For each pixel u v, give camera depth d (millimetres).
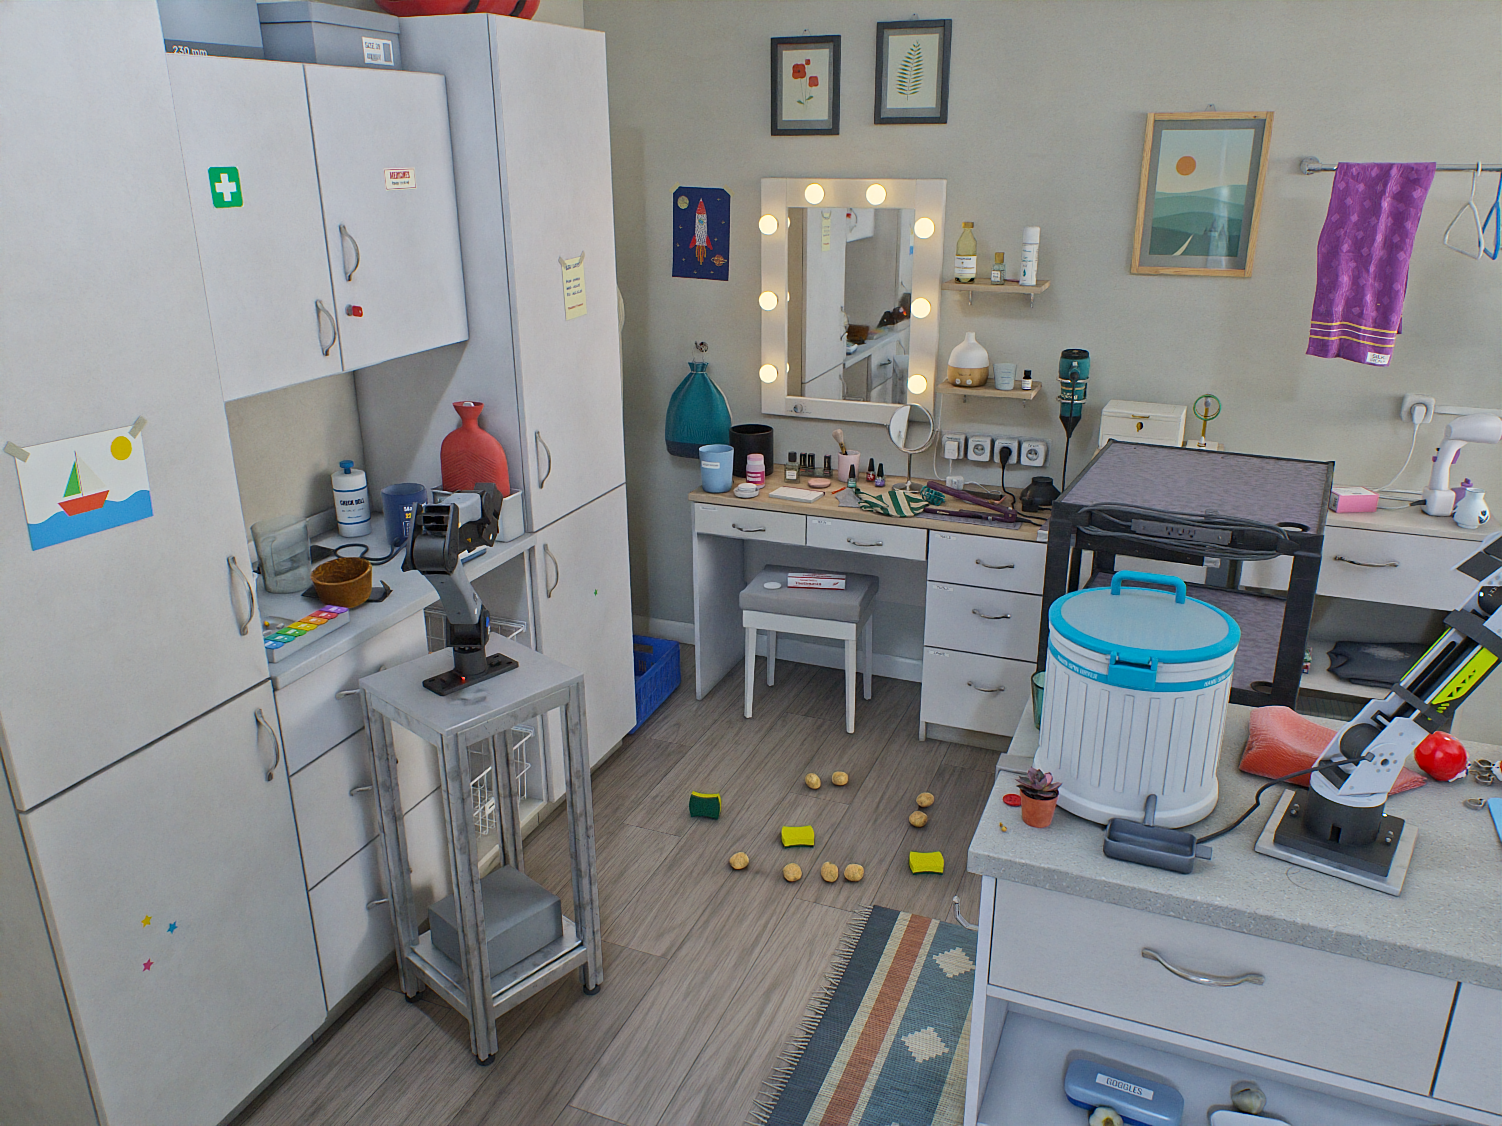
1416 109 3050
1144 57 3251
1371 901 1484
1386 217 2913
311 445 2914
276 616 2425
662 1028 2540
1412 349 3233
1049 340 3602
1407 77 3035
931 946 2785
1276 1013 1521
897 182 3586
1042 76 3366
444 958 2538
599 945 2611
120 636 1856
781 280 3834
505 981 2468
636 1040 2507
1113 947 1582
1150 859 1552
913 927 2853
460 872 2263
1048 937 1616
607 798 3431
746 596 3735
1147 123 3285
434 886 2759
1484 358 3174
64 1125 2006
